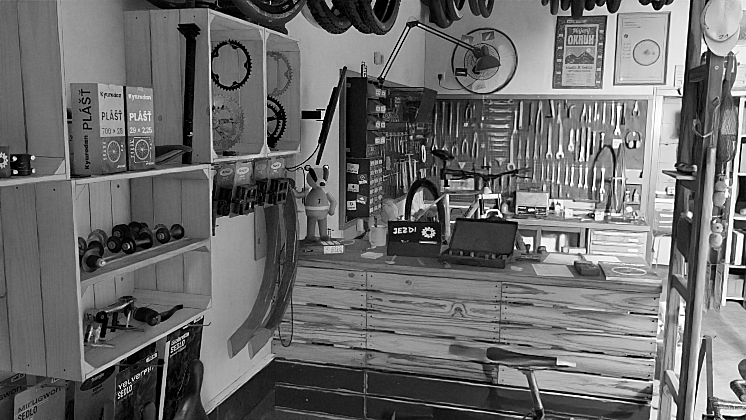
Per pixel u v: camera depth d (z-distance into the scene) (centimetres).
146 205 189.2
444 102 615.4
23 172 121.0
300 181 324.0
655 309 250.1
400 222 290.1
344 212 385.7
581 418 200.7
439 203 488.7
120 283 187.4
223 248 249.4
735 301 623.5
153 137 160.6
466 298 271.5
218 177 216.9
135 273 193.3
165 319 173.3
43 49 125.8
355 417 289.6
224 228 249.4
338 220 386.8
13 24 126.8
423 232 291.5
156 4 184.2
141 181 188.6
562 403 264.0
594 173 588.7
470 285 268.0
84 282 135.2
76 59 167.4
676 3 556.8
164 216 188.1
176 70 182.3
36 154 129.5
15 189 133.6
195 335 187.3
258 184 245.3
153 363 166.4
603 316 255.5
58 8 124.1
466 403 274.9
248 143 218.3
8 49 127.9
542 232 612.5
